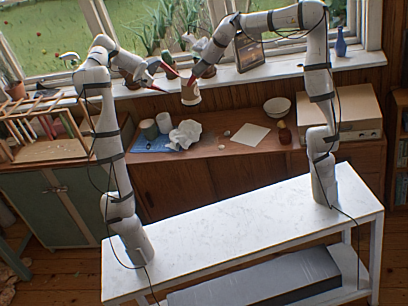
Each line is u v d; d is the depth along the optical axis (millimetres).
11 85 2235
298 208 1562
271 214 1569
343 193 1570
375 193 1944
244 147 1918
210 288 1854
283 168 1956
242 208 1627
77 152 2075
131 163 2023
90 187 2176
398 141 2016
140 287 1444
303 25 1283
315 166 1430
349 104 1794
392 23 1807
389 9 1769
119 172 1314
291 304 1815
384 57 1815
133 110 2327
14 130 2175
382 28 1827
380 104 2081
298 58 1987
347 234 1950
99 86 1232
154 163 2000
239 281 1849
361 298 1992
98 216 2332
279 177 1998
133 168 2060
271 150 1857
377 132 1732
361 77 1996
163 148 2053
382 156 1793
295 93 2103
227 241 1516
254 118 2084
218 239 1532
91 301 2332
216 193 2130
